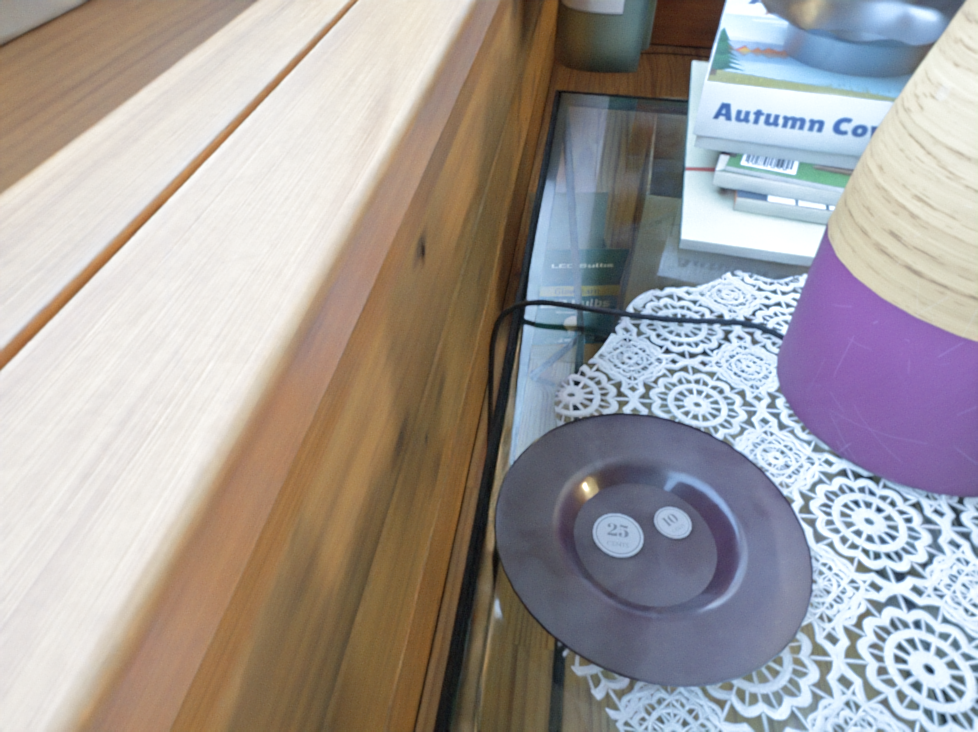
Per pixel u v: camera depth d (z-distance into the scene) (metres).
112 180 0.157
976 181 0.278
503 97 0.807
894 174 0.310
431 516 0.627
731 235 0.541
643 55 2.088
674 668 0.283
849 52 0.548
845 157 0.557
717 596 0.310
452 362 0.643
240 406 0.108
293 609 0.276
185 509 0.094
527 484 0.348
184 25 0.232
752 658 0.287
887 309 0.322
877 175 0.320
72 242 0.138
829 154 0.559
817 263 0.372
